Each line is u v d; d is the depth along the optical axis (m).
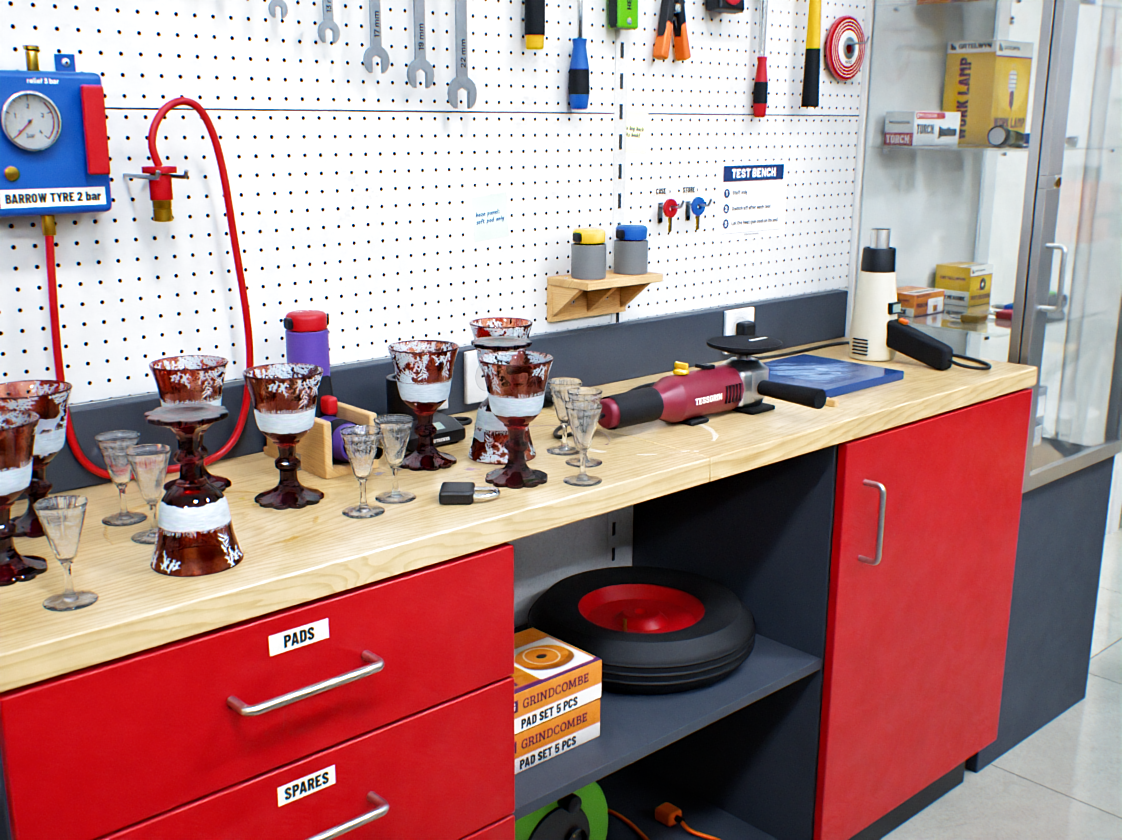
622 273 2.035
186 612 1.155
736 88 2.247
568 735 1.692
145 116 1.504
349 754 1.325
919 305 2.600
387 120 1.744
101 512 1.415
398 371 1.568
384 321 1.806
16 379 1.456
